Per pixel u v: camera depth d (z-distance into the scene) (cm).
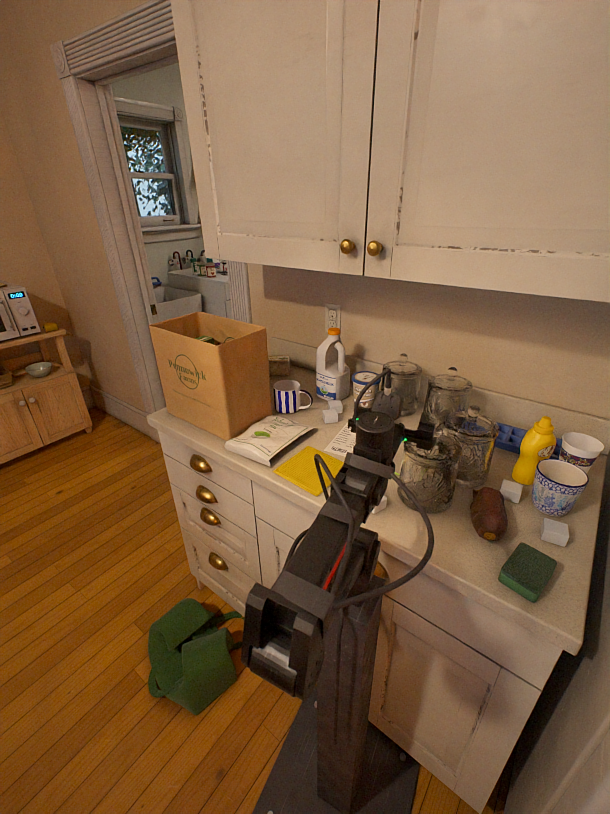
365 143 82.9
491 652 77.1
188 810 111.9
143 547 194.2
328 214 94.9
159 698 136.2
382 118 79.1
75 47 170.8
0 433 241.3
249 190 106.3
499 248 76.0
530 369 110.1
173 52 149.8
